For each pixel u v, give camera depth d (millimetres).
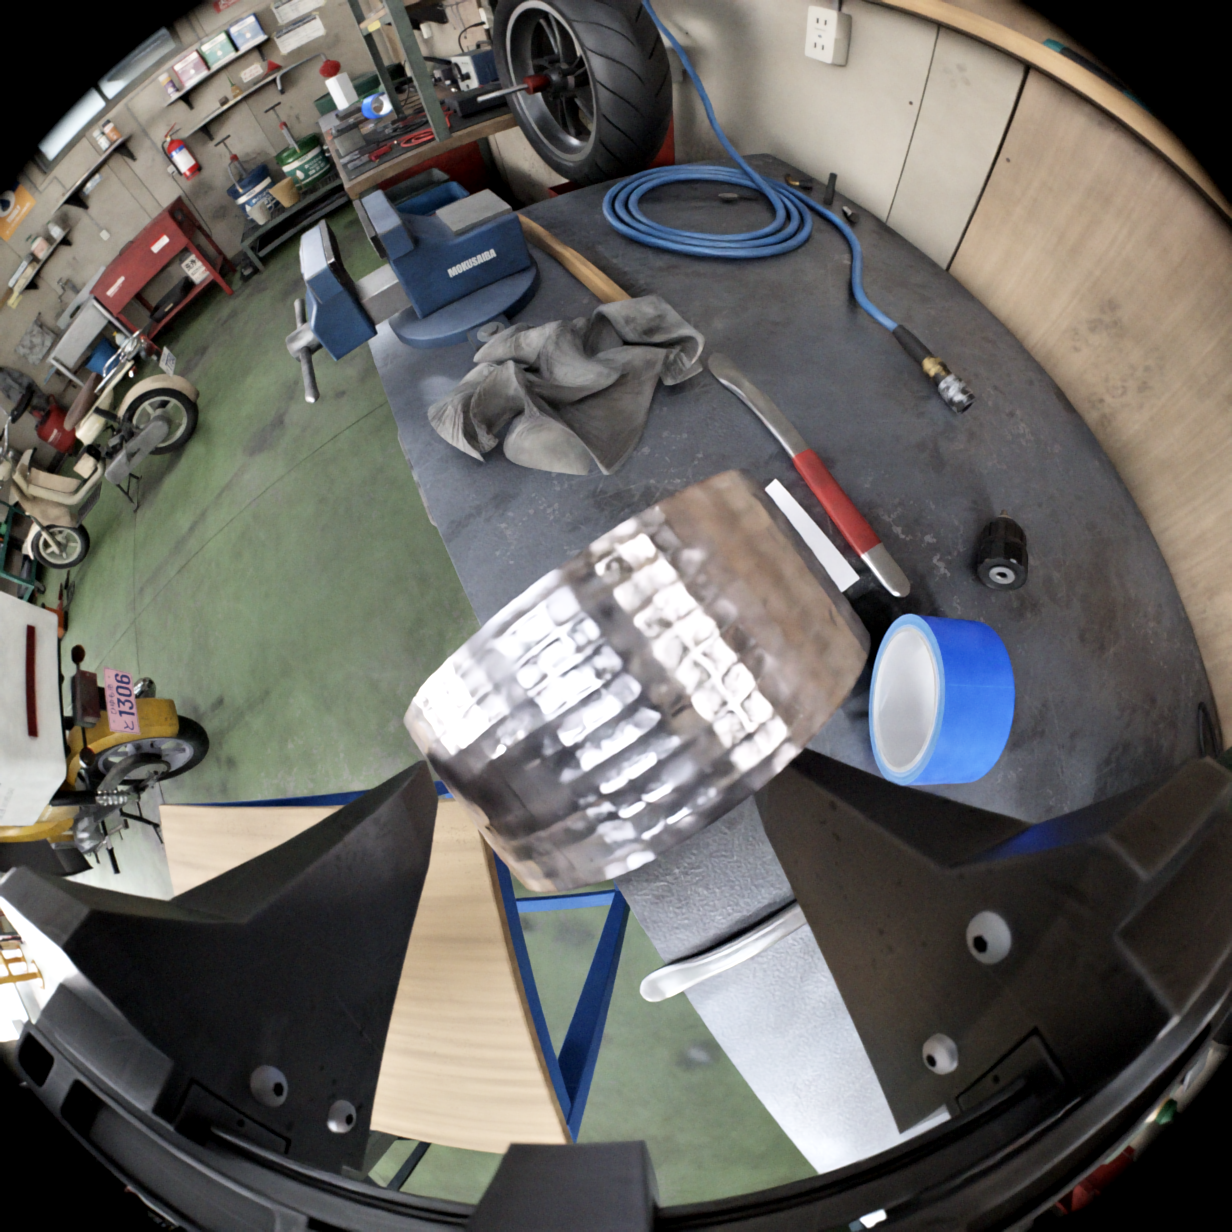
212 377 1710
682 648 65
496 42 341
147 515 1544
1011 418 324
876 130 291
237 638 1309
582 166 504
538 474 347
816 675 69
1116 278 174
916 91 198
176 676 1313
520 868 79
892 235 394
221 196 1498
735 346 360
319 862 53
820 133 360
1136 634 264
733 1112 842
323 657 1255
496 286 376
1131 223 115
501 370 321
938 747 195
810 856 67
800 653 69
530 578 329
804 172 444
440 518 347
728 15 249
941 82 162
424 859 81
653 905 273
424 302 358
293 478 1427
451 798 296
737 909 267
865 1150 190
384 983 59
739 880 271
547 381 318
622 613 65
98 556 1567
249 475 1469
